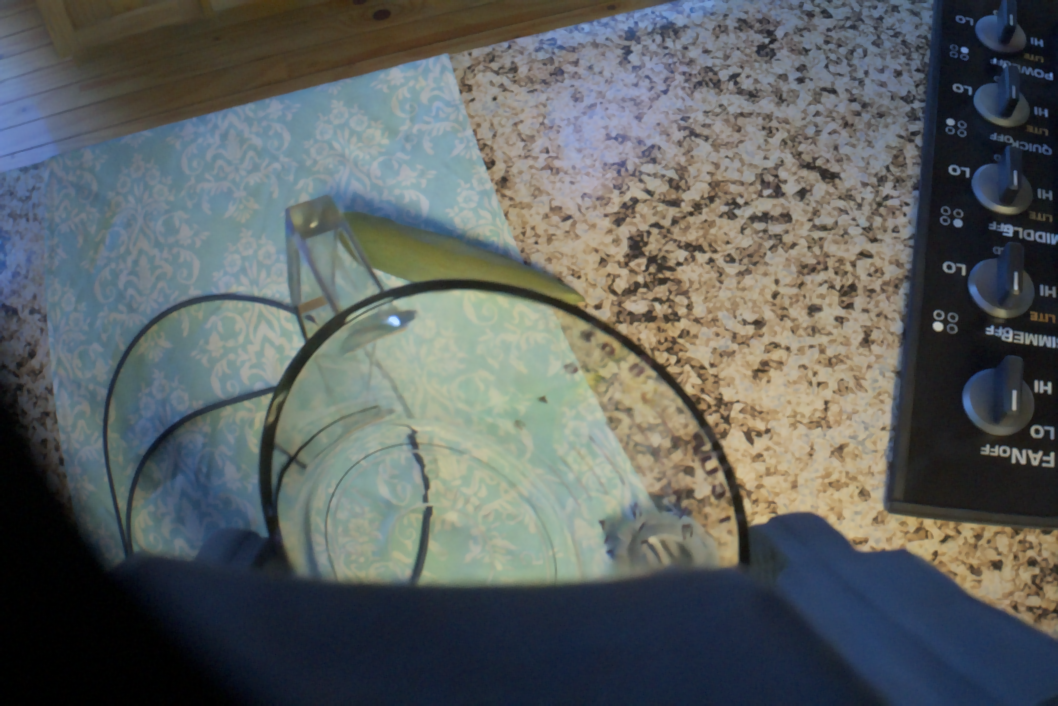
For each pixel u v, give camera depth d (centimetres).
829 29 75.4
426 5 189.0
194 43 158.6
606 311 50.4
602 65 66.2
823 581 8.5
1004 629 6.7
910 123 69.0
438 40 181.9
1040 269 59.4
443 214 52.1
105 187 42.9
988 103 70.3
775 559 9.7
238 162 49.3
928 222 60.8
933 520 44.0
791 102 67.9
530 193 55.6
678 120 63.9
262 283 43.4
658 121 63.3
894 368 51.9
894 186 63.7
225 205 46.4
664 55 68.6
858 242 59.1
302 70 163.8
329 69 166.7
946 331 54.0
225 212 46.0
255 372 38.7
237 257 44.0
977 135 68.4
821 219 59.9
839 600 7.9
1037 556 42.9
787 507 43.1
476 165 55.9
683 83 66.8
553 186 56.5
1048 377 52.5
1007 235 61.3
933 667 6.2
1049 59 77.6
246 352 39.4
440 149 56.0
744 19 74.0
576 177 57.6
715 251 55.9
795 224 59.1
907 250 59.4
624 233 55.2
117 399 32.5
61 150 122.9
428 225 51.1
